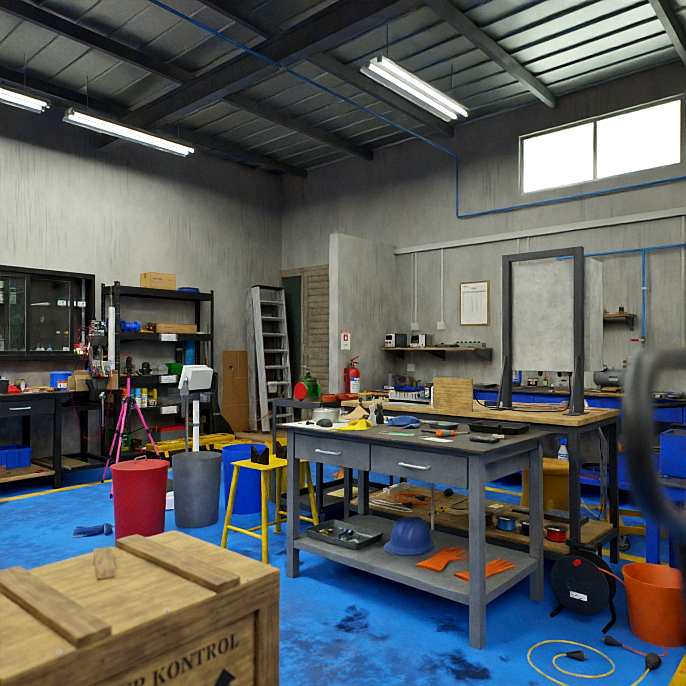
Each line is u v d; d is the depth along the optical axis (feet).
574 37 14.550
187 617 4.277
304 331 24.745
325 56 15.145
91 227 19.394
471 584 7.570
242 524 12.848
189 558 5.054
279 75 16.346
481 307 19.333
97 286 19.535
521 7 13.277
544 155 18.184
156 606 4.264
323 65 15.091
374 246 20.726
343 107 18.637
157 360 21.218
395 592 9.262
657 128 16.090
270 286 24.303
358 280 20.033
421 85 14.205
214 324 23.143
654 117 16.142
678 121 15.756
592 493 15.707
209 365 22.120
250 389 24.105
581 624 8.227
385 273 21.219
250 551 11.132
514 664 7.176
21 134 17.788
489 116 19.192
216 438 20.550
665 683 6.810
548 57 15.386
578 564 8.163
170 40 14.678
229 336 23.705
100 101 17.993
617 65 15.838
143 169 20.839
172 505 13.943
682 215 15.442
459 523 10.552
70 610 4.065
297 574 9.885
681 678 6.802
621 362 16.474
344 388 19.447
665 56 15.528
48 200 18.363
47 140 18.358
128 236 20.387
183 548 5.498
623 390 1.636
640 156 16.365
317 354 24.269
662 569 8.280
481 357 19.367
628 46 14.865
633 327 16.247
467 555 9.099
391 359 21.481
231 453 13.603
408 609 8.661
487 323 19.186
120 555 5.319
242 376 24.178
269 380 25.318
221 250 23.421
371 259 20.591
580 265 9.858
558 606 8.678
